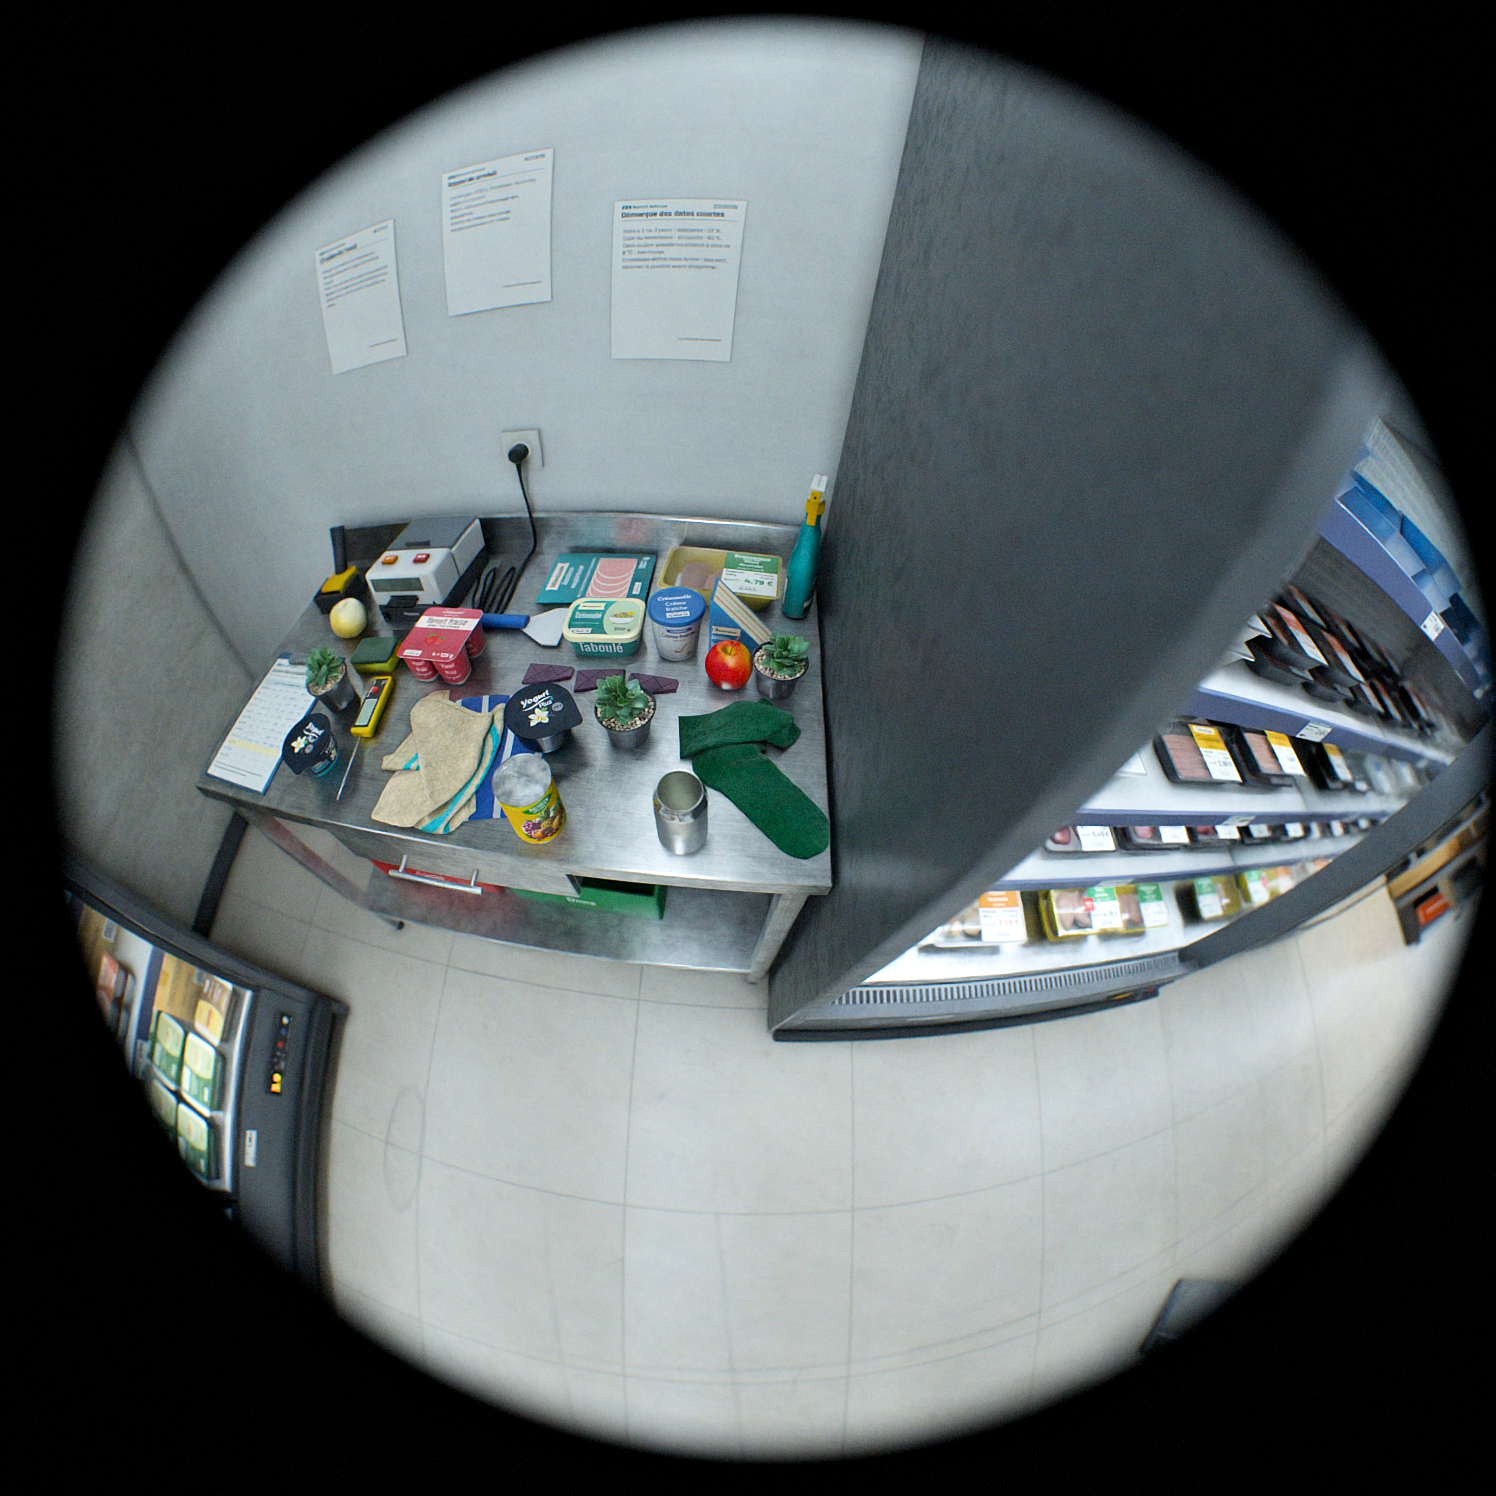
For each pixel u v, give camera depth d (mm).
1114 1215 897
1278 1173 828
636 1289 765
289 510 841
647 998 1292
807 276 605
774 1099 1160
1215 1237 735
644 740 742
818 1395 562
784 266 592
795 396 786
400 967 1195
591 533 975
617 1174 975
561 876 690
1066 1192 975
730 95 331
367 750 669
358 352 592
